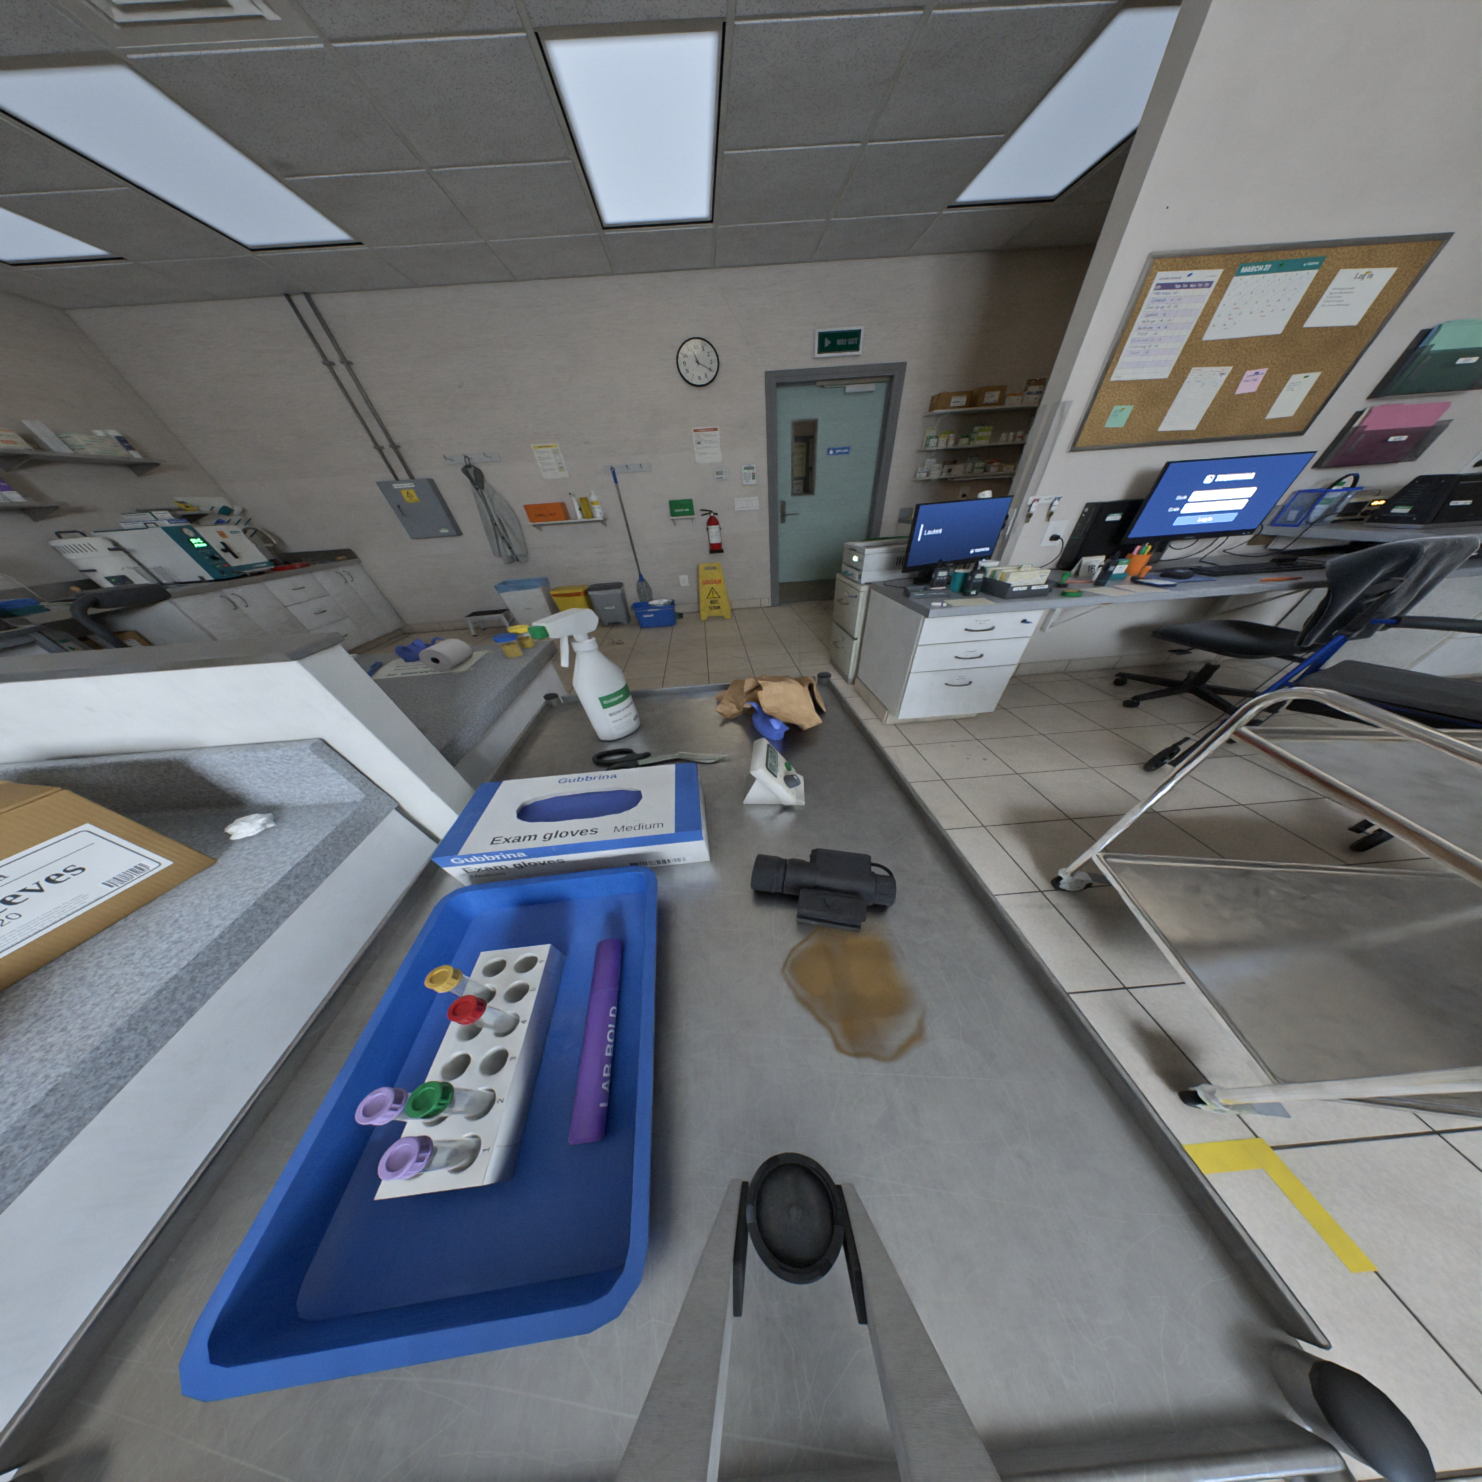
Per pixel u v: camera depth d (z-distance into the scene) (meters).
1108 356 1.418
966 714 2.036
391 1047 0.263
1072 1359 0.167
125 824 0.345
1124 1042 0.857
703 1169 0.221
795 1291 0.185
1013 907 1.140
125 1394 0.174
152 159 1.596
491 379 2.932
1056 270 2.733
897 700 1.863
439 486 3.376
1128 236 1.231
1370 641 1.976
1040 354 3.034
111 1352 0.183
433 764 0.522
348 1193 0.218
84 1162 0.251
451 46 1.274
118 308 2.580
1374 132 1.125
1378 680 1.233
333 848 0.431
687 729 0.644
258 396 2.914
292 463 3.202
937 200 2.131
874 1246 0.100
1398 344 1.457
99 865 0.334
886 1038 0.268
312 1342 0.165
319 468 3.236
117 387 2.763
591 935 0.343
